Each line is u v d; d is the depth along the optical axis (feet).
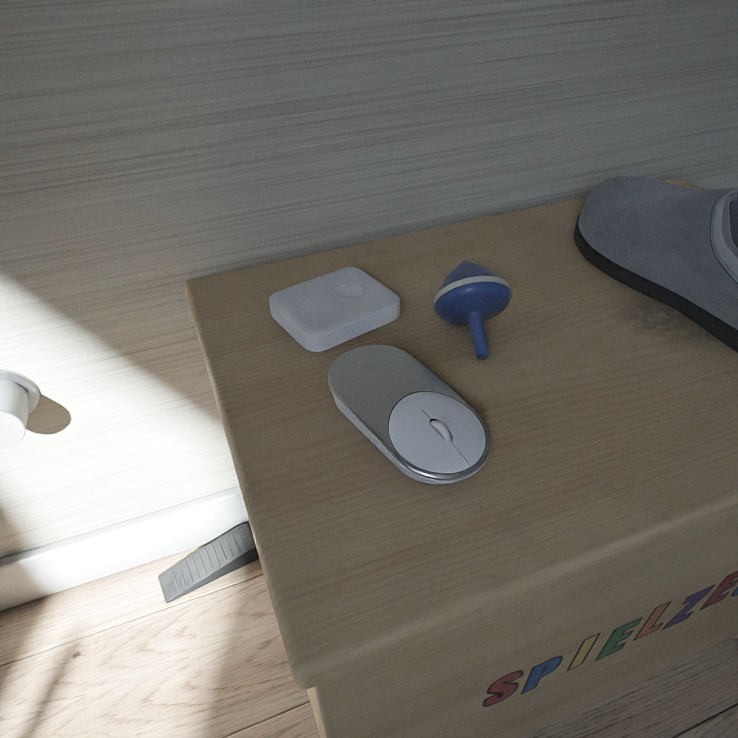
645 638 1.378
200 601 2.142
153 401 1.836
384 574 0.786
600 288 1.346
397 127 1.553
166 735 1.793
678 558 1.065
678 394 1.048
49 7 1.131
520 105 1.646
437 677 0.991
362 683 0.877
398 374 1.015
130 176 1.384
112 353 1.672
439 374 1.120
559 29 1.545
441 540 0.825
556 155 1.804
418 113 1.549
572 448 0.954
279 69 1.355
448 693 1.074
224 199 1.504
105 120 1.290
